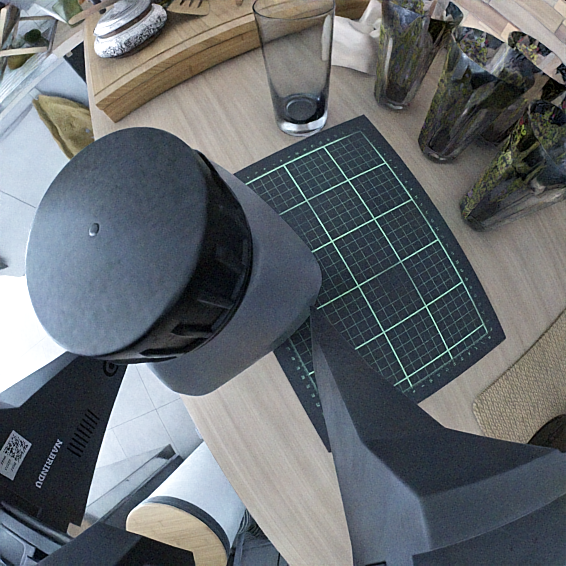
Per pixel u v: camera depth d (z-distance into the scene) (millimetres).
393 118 279
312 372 245
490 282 241
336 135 278
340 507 222
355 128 278
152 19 243
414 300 245
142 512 516
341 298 252
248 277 60
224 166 287
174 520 508
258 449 240
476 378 229
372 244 257
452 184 260
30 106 557
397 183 263
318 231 263
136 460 952
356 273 254
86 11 186
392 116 279
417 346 238
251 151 287
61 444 59
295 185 273
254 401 248
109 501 589
